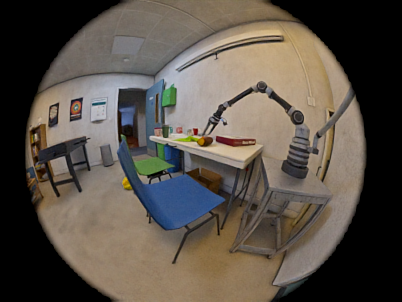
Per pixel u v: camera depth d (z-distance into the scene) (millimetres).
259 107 793
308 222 172
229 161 472
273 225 612
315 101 325
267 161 535
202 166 1552
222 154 497
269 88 353
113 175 1494
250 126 916
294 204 604
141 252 416
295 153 318
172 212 444
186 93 1500
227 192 1266
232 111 1025
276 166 452
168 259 412
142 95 3396
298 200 215
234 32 550
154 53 1242
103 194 945
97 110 1531
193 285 206
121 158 198
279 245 310
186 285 204
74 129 1137
